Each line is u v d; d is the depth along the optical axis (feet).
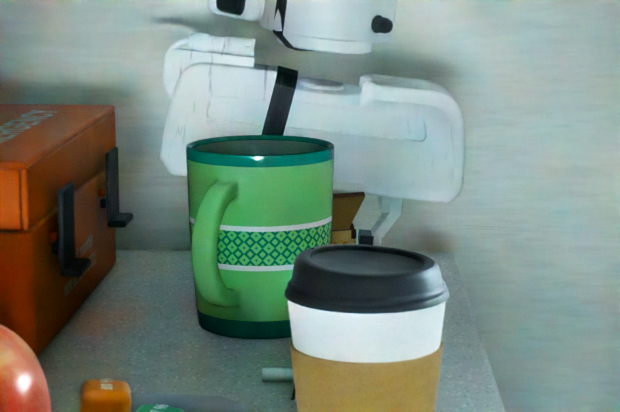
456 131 3.356
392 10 3.319
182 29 4.168
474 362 2.900
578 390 4.316
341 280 2.003
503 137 4.198
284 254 3.014
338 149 3.381
